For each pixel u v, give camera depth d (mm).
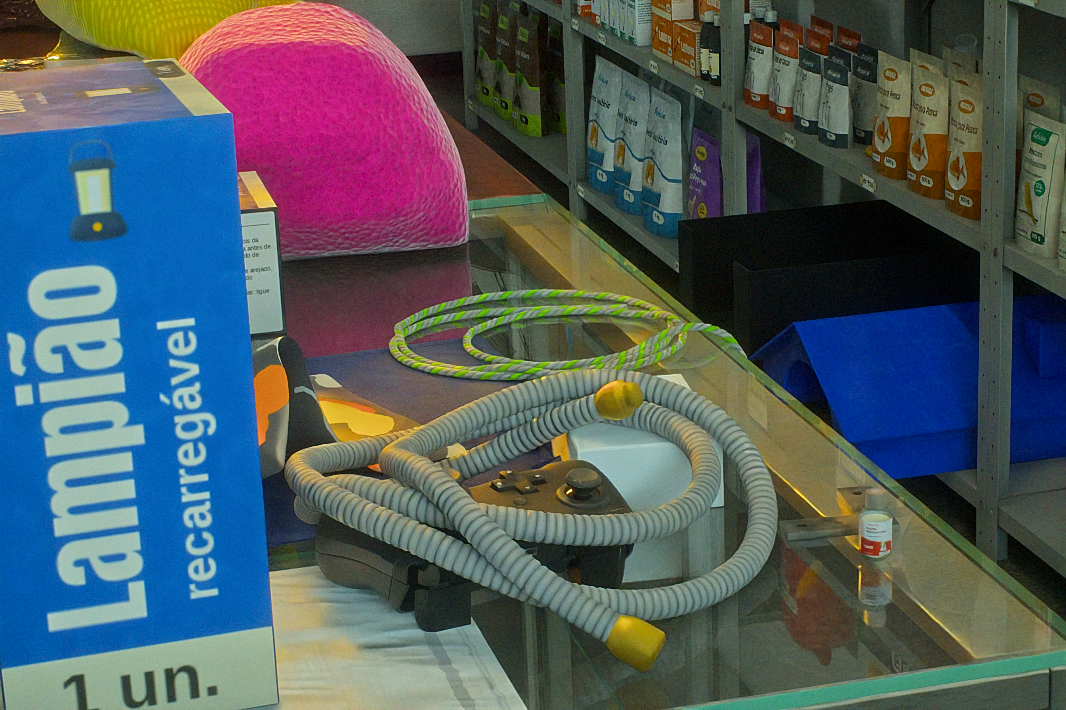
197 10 1936
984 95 3373
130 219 980
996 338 3426
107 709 1036
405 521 1108
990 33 3330
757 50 4381
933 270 4136
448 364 1526
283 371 1300
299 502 1194
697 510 1171
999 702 1085
